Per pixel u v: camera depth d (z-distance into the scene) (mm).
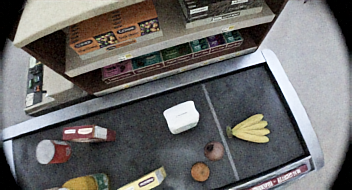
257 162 644
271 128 684
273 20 604
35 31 352
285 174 592
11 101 1807
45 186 659
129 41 557
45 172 681
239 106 726
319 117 1497
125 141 709
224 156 662
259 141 631
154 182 476
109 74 724
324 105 1532
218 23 583
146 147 695
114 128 731
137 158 682
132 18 503
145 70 753
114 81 765
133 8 518
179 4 581
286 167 604
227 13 563
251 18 583
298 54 1745
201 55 771
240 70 781
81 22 518
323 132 1445
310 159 615
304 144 639
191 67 781
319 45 1771
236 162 651
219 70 762
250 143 671
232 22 581
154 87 756
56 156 608
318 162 596
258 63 762
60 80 768
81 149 708
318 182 1298
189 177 645
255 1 537
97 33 494
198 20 559
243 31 813
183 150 681
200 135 696
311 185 1299
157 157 678
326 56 1716
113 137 694
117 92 760
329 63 1684
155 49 589
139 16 504
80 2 369
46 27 354
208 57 775
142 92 751
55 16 361
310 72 1663
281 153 647
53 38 528
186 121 533
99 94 767
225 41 748
